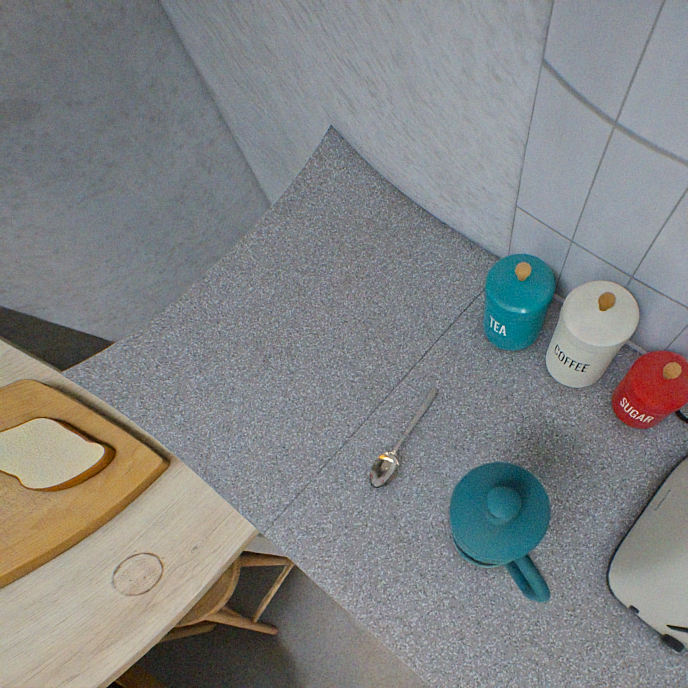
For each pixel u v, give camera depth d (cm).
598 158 45.3
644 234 47.0
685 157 41.8
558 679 50.3
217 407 60.7
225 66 85.4
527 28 45.7
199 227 100.4
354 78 62.9
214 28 81.7
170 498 74.6
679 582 36.0
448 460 57.4
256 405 60.5
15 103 84.2
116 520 74.0
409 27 53.8
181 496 74.6
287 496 57.1
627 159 43.9
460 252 65.4
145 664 139.6
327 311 63.8
